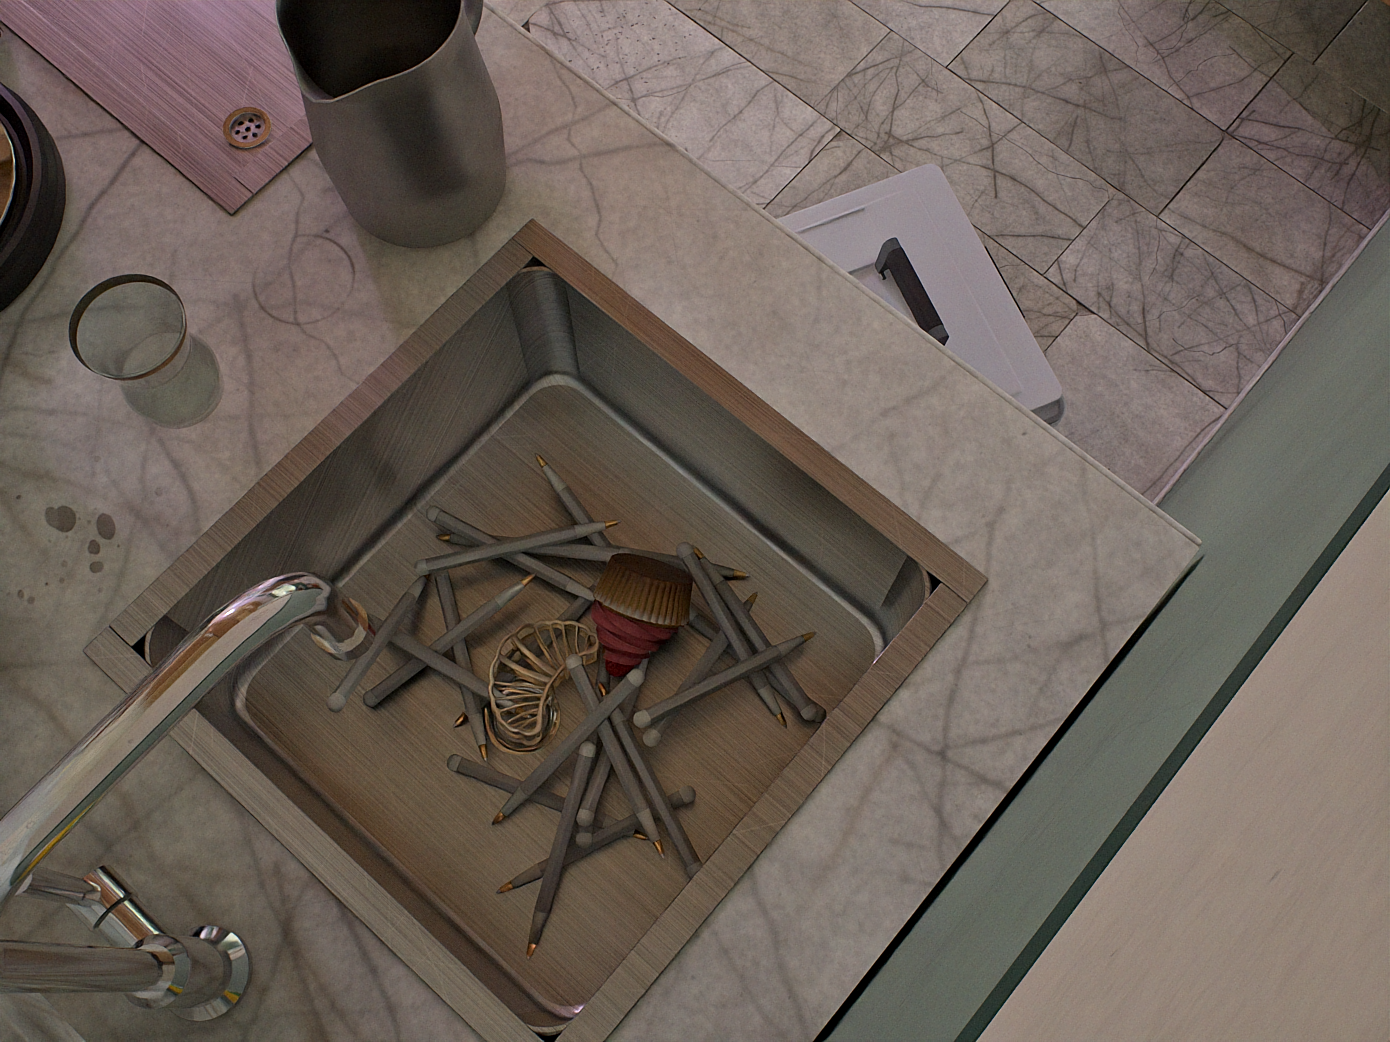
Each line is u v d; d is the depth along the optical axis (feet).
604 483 3.176
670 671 3.035
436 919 2.702
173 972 2.099
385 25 2.656
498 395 3.140
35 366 2.714
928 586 2.587
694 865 2.796
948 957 1.818
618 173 2.870
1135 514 2.640
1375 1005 0.625
